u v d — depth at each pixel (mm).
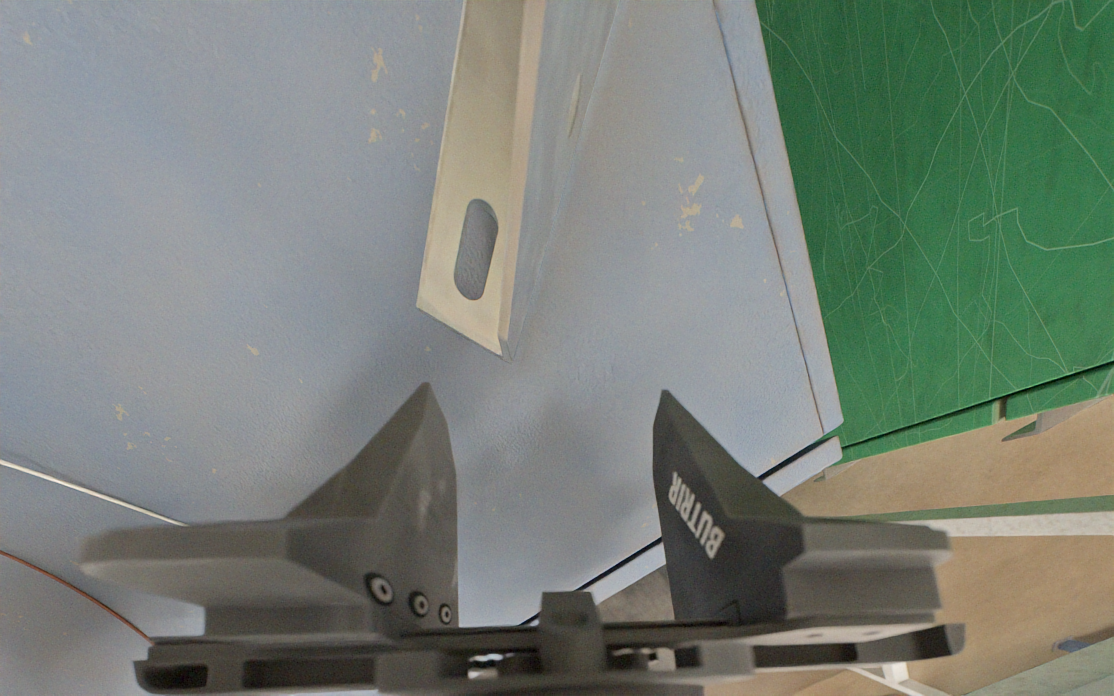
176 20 86
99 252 107
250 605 56
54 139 94
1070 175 132
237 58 90
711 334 138
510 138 101
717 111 104
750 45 98
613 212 115
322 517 57
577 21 76
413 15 89
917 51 138
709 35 96
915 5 131
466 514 170
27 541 155
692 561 83
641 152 108
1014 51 123
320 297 119
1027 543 857
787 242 124
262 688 63
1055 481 757
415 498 69
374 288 119
